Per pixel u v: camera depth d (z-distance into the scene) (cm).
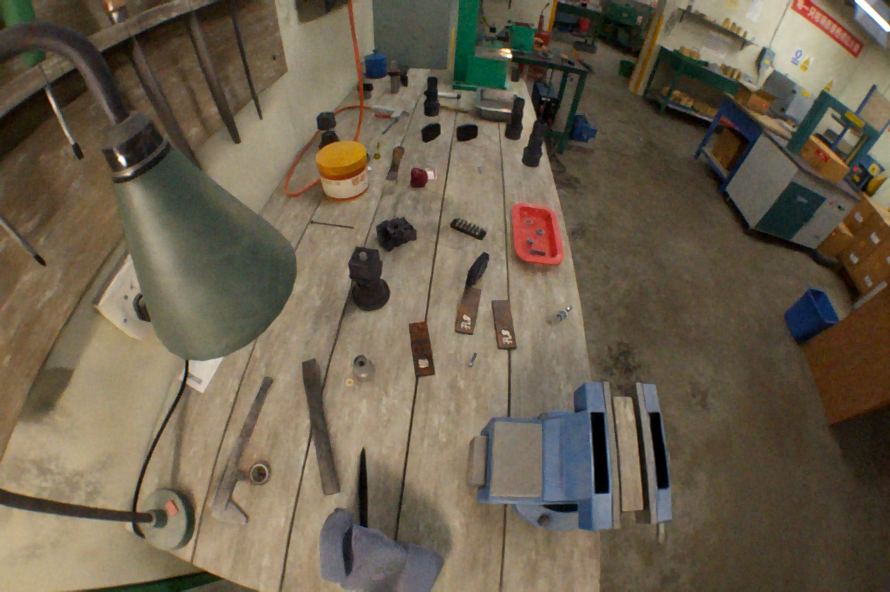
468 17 92.4
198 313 18.0
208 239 17.1
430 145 85.7
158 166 13.6
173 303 17.0
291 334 50.8
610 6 543.5
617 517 23.6
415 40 124.7
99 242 26.8
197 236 16.5
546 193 75.7
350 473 39.2
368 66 113.4
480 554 33.8
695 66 271.8
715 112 328.3
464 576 32.1
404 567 30.4
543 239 65.8
